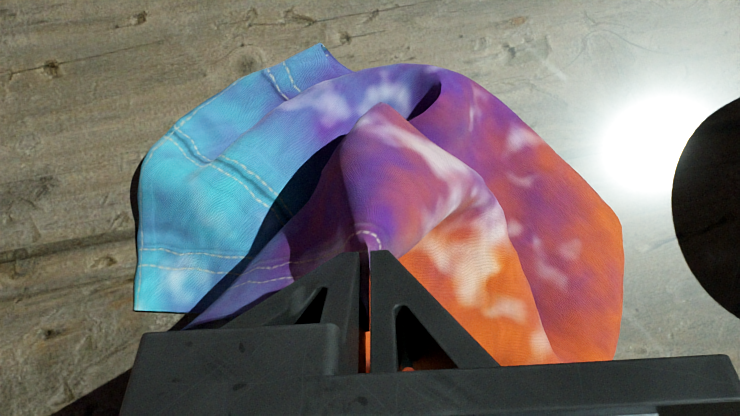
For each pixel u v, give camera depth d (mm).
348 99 217
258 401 86
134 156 222
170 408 87
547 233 219
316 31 235
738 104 248
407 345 138
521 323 192
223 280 211
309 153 212
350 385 87
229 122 224
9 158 218
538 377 85
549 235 219
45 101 222
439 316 124
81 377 210
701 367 83
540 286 215
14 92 221
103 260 216
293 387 87
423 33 239
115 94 225
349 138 179
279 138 209
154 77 227
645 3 251
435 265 203
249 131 209
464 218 200
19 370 208
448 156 186
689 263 236
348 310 112
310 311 124
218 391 88
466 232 202
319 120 213
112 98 224
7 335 209
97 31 227
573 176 226
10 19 225
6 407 206
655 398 81
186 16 231
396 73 219
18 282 212
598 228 220
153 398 88
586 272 214
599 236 219
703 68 249
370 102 218
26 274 213
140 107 225
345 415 84
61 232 216
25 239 214
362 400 85
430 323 123
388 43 237
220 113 224
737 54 251
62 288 213
